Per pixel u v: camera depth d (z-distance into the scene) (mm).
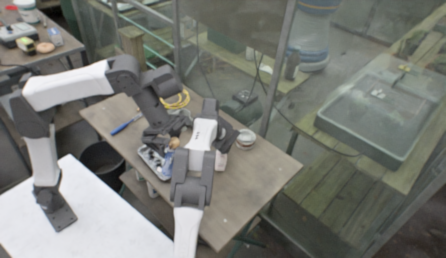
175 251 622
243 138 1189
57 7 3883
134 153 1149
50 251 828
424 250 1739
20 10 1748
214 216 967
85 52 2736
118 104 1367
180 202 620
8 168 1977
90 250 837
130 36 1434
